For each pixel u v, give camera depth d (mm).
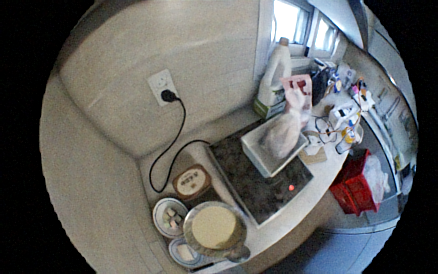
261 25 291
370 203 414
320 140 413
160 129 439
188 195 338
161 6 125
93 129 209
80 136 138
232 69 413
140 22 130
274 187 371
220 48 320
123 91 240
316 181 402
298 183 370
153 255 179
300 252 627
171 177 438
